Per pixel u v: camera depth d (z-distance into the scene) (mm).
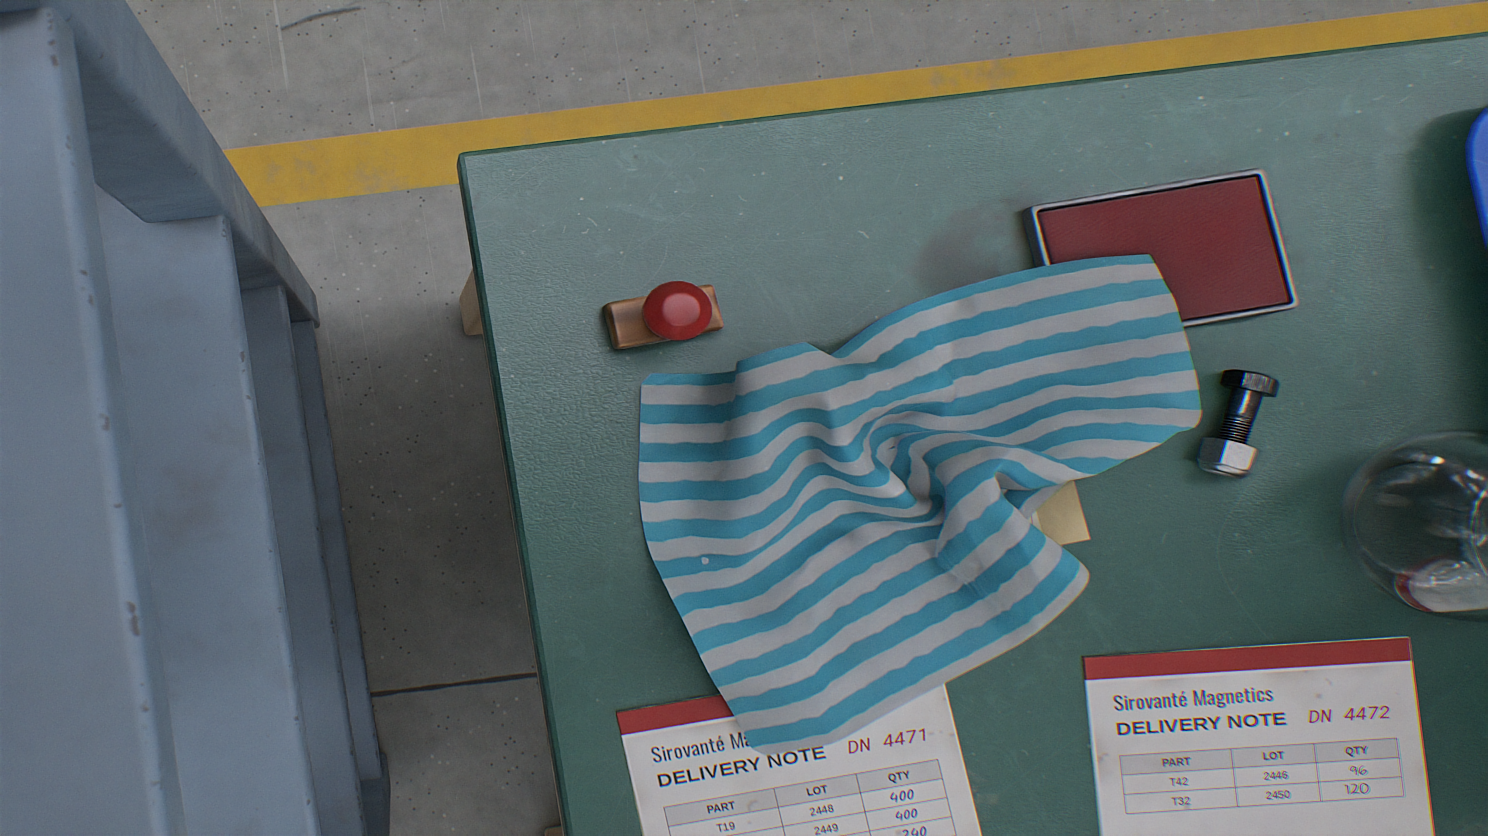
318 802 1120
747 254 890
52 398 383
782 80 1669
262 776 749
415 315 1648
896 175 893
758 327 887
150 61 552
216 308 765
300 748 751
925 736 868
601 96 1666
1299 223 892
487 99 1665
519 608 1625
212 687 752
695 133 895
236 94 1664
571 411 882
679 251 890
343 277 1650
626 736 867
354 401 1641
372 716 1501
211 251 767
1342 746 869
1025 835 866
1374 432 884
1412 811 867
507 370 884
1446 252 892
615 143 894
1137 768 867
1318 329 888
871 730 868
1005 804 868
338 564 1509
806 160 894
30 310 384
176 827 386
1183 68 900
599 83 1667
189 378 763
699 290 825
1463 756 871
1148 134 896
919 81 1669
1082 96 898
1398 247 892
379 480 1635
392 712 1617
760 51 1671
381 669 1620
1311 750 869
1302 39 1675
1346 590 877
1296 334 888
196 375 763
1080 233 879
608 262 889
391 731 1615
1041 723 871
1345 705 871
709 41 1671
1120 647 874
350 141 1661
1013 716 871
